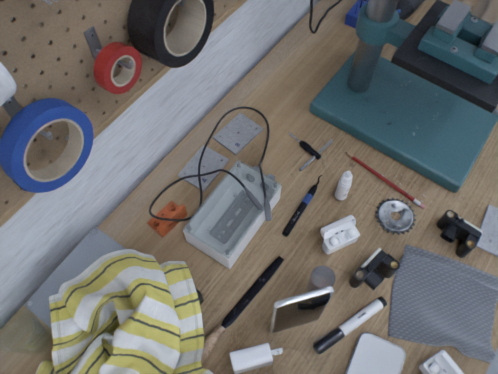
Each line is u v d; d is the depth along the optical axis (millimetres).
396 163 844
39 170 545
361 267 701
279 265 743
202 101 891
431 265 723
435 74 668
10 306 714
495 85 658
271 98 922
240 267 746
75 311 638
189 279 686
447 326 686
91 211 770
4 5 424
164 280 670
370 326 697
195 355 653
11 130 475
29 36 467
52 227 701
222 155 849
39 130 488
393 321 696
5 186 551
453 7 674
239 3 773
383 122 854
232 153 857
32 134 483
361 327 697
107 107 637
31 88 506
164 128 826
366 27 745
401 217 785
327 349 671
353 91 892
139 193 815
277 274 740
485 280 729
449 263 745
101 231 718
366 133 843
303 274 740
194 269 745
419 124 852
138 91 674
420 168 817
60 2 477
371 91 892
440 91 892
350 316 705
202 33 621
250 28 894
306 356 676
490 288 699
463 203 802
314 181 826
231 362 628
